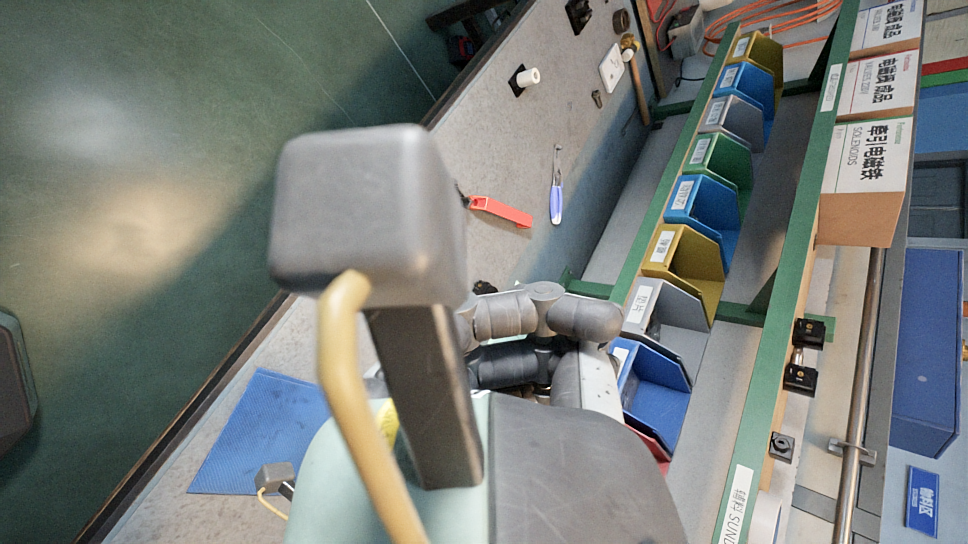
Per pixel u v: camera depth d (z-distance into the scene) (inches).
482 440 2.80
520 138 36.25
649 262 31.07
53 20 34.95
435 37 64.87
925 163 148.84
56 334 37.27
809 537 25.26
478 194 33.09
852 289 32.54
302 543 2.89
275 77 48.33
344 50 54.15
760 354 22.27
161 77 40.65
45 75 34.98
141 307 41.57
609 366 5.32
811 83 44.41
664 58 58.39
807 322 24.51
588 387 4.73
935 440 28.00
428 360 2.08
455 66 68.61
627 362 26.65
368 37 56.45
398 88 60.93
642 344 27.38
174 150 42.08
